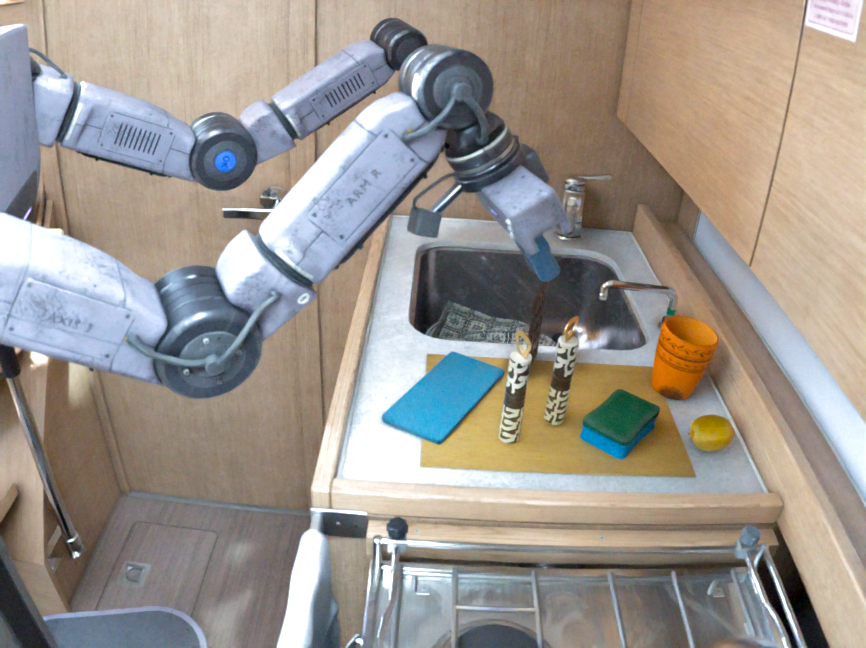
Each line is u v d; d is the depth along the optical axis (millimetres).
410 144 567
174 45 1242
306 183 580
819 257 551
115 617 1234
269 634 1523
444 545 664
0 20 1366
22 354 1369
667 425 853
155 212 1429
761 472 774
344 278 1499
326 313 1545
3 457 1353
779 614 815
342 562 764
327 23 1220
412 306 1117
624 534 716
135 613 1250
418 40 955
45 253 471
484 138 571
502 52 1240
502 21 1209
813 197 561
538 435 827
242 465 1797
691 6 864
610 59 1236
